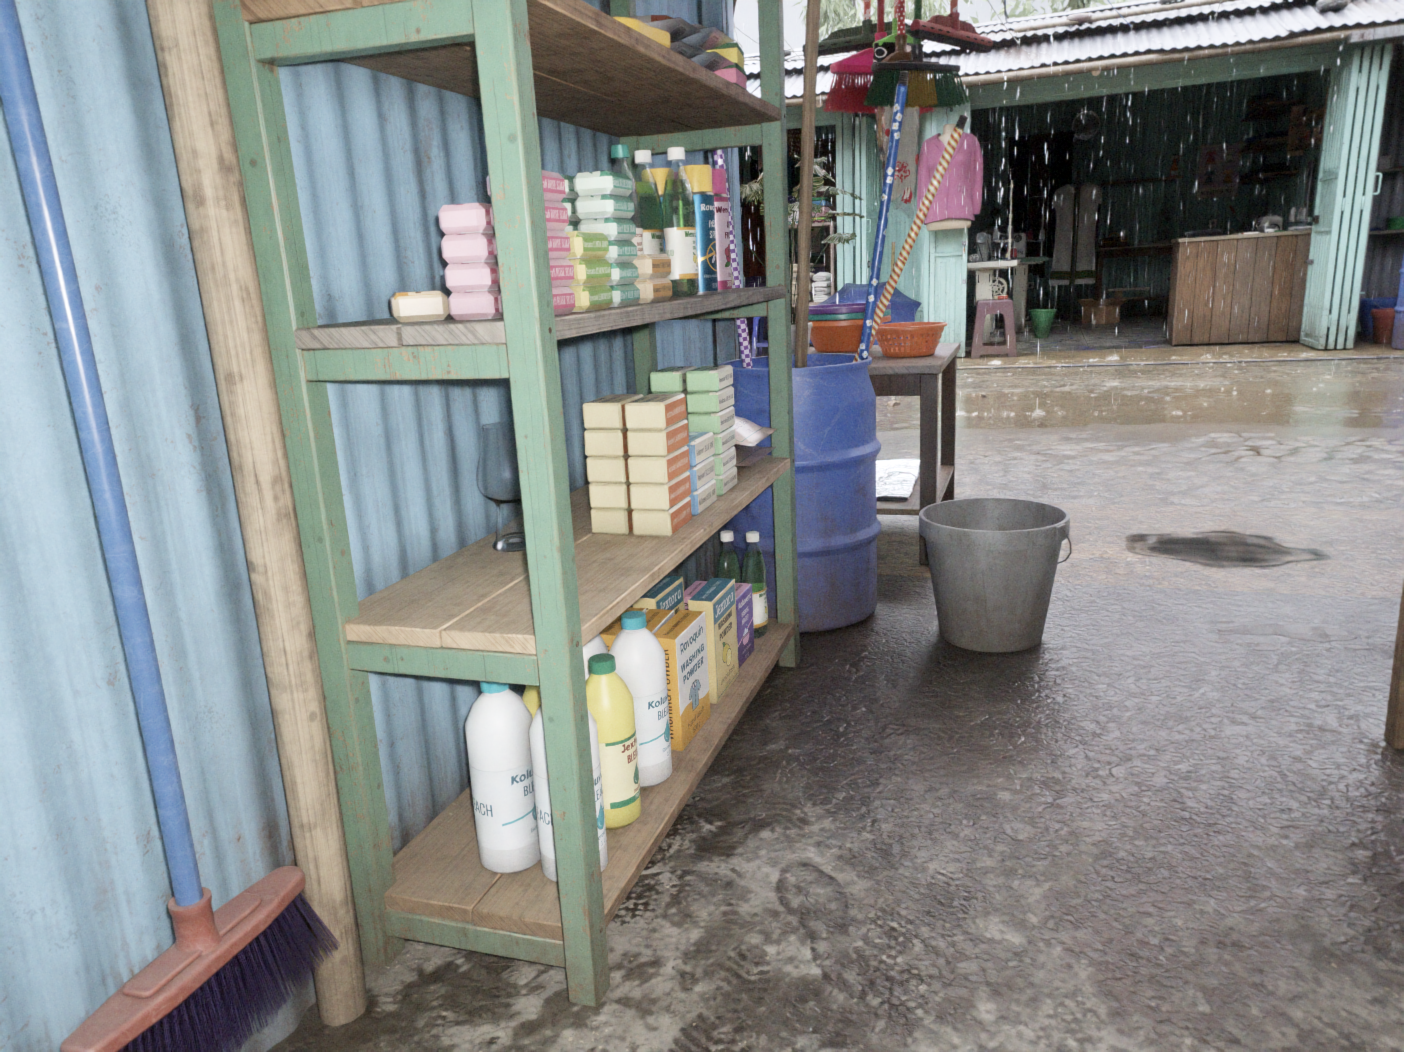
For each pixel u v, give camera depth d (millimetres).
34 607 882
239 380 1013
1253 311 8135
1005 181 12155
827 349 3214
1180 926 1295
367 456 1298
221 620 1067
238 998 975
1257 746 1739
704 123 1870
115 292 945
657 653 1460
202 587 1046
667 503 1477
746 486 1808
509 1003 1219
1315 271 7627
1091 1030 1133
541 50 1202
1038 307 12393
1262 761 1689
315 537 1157
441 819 1444
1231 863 1420
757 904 1377
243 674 1103
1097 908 1336
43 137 760
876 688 2045
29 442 865
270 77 1051
